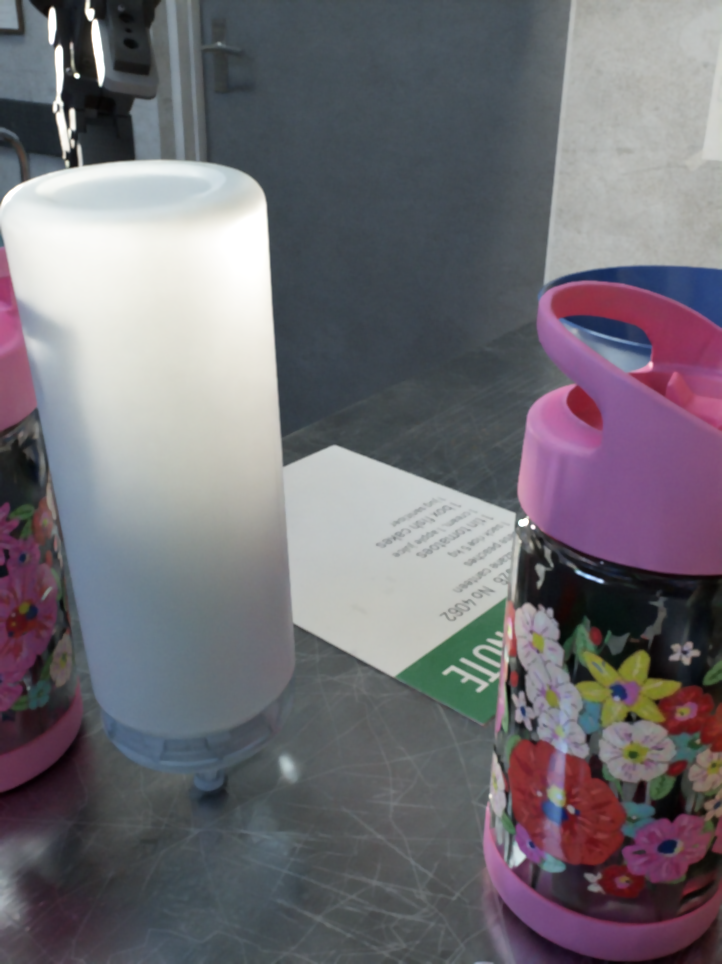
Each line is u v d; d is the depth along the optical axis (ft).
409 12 6.304
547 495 0.775
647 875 0.859
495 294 6.616
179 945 0.929
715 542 0.720
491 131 6.239
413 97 6.490
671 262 5.469
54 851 1.027
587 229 5.697
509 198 6.319
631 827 0.837
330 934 0.942
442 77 6.317
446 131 6.428
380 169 6.831
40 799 1.092
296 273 7.609
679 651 0.758
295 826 1.062
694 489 0.703
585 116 5.484
